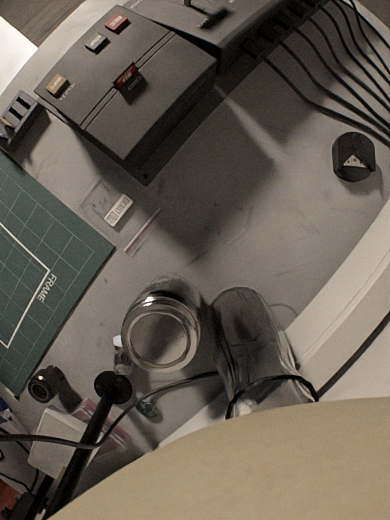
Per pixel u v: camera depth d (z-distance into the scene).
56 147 0.351
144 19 0.245
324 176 0.346
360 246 0.340
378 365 0.263
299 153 0.343
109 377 0.393
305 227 0.357
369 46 0.306
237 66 0.322
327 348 0.288
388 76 0.313
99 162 0.353
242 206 0.356
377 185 0.344
